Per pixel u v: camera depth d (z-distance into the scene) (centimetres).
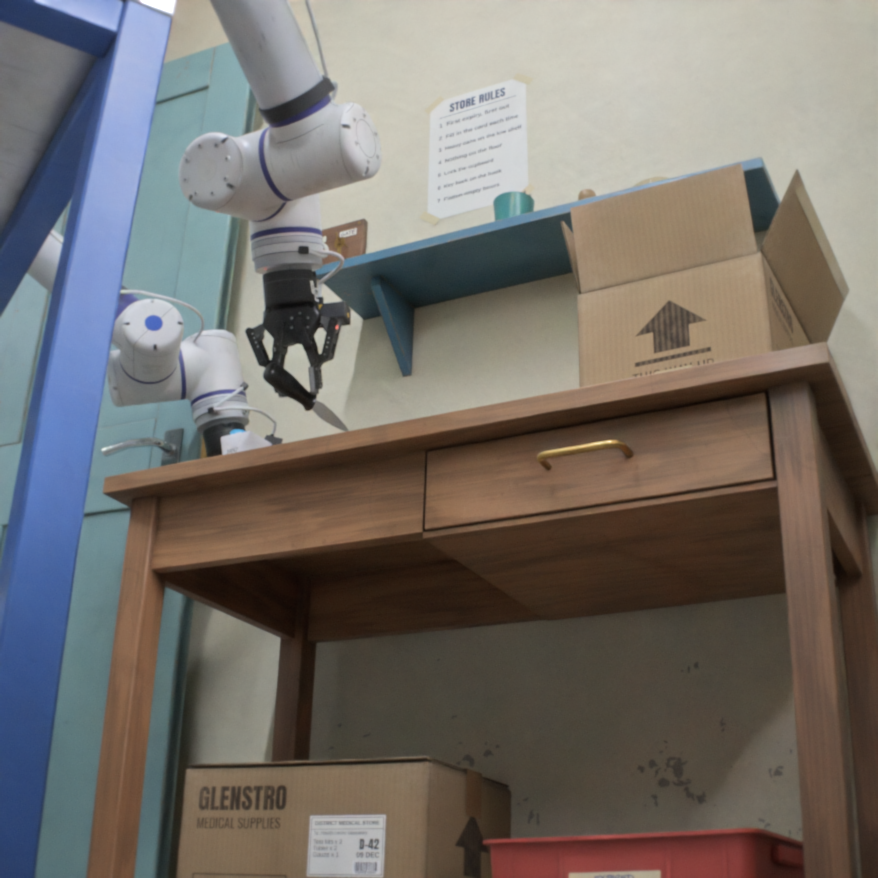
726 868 118.8
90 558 219.0
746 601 171.9
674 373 133.5
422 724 187.6
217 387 206.4
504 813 160.8
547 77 229.8
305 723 190.1
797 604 120.0
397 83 248.2
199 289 234.2
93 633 211.7
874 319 179.7
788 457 126.6
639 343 149.0
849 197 189.8
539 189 219.5
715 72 212.0
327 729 195.0
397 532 146.7
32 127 69.2
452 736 184.5
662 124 212.7
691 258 149.7
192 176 150.2
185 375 205.9
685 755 167.0
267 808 148.7
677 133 210.4
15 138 70.1
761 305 142.6
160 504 166.4
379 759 145.1
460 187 228.3
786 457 126.7
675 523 138.0
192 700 209.6
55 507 48.4
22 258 78.0
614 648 178.3
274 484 158.4
